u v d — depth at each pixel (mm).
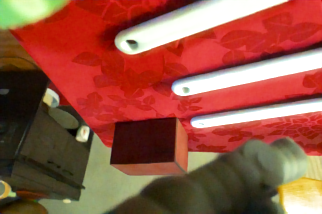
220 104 215
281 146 82
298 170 80
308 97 194
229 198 60
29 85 1312
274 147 80
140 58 167
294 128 246
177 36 136
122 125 261
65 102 1559
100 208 1708
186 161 261
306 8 122
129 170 256
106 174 1839
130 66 176
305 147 291
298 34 137
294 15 126
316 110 194
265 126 247
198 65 169
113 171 1846
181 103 219
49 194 1466
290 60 146
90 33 150
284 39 142
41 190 1328
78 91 214
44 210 1392
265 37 141
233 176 63
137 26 137
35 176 1200
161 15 131
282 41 143
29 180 1154
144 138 243
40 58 176
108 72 185
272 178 69
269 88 187
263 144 76
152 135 241
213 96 204
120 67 178
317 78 171
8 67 1425
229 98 205
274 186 68
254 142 75
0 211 1262
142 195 56
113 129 286
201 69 173
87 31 148
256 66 155
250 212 74
